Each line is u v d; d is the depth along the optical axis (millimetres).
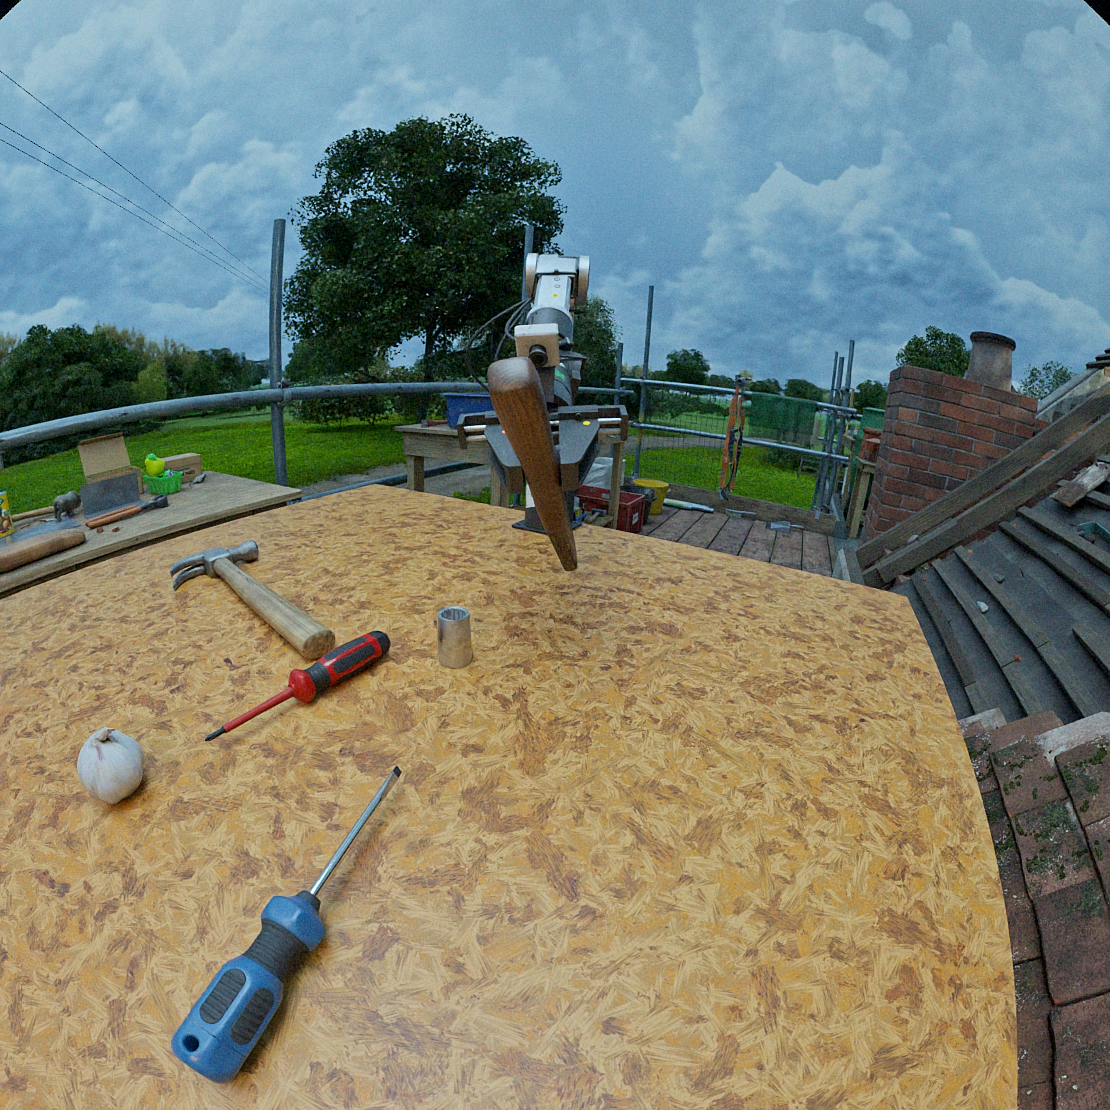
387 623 478
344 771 287
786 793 285
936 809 253
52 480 19362
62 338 37963
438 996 160
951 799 259
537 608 531
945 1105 77
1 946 92
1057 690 638
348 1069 119
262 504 998
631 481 4790
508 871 231
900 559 1787
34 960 99
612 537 786
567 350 507
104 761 206
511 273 23455
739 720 360
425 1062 130
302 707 341
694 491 4516
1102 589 658
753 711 371
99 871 167
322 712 339
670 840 253
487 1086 123
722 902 212
